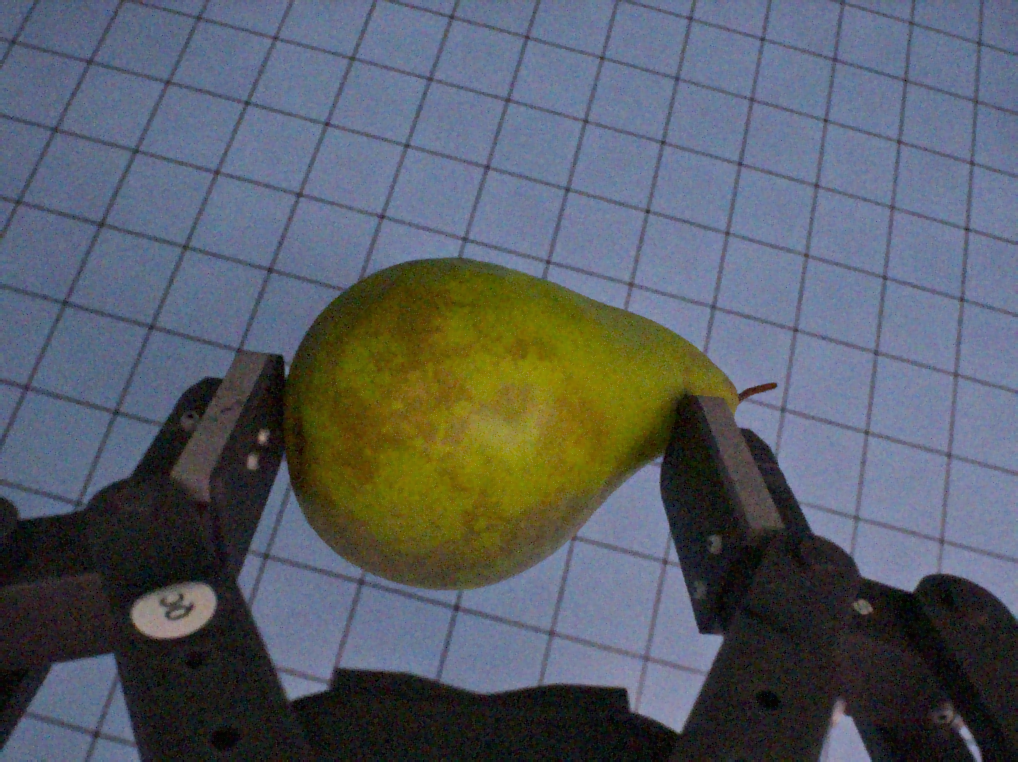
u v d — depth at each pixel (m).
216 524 0.107
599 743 0.077
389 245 0.335
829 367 0.337
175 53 0.354
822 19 0.391
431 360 0.111
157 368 0.312
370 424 0.112
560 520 0.122
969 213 0.365
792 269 0.349
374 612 0.293
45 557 0.093
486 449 0.111
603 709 0.082
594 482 0.122
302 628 0.289
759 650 0.082
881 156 0.370
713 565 0.117
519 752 0.075
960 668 0.090
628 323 0.141
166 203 0.332
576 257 0.341
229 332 0.319
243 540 0.119
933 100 0.383
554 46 0.372
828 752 0.292
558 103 0.363
